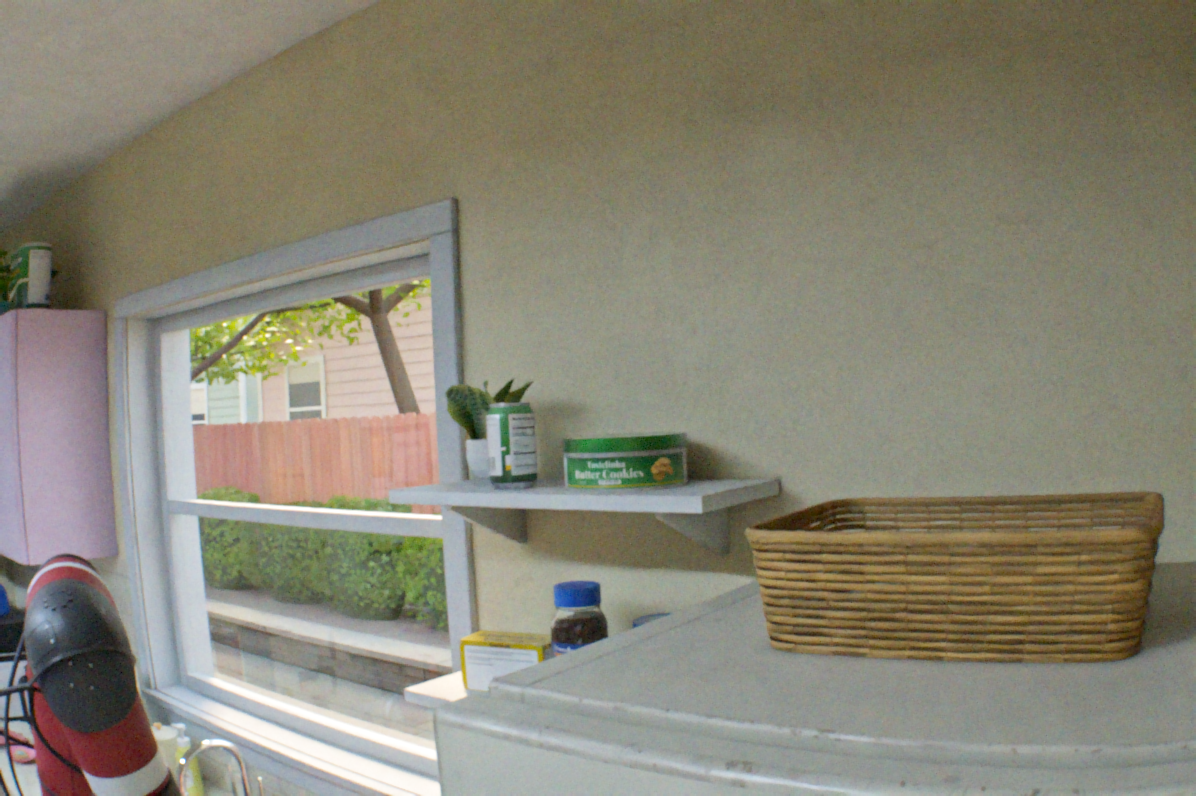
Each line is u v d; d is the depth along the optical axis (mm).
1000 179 1033
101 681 670
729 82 1244
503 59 1483
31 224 2838
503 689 692
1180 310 906
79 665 658
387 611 7235
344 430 8223
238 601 8068
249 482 9174
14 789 1735
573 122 1401
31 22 1377
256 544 8695
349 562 7268
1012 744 474
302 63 1812
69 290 2561
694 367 1289
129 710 691
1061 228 991
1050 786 411
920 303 1101
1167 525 919
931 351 1094
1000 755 474
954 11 1049
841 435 1166
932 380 1095
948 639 659
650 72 1318
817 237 1178
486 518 1397
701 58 1268
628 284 1350
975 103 1045
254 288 1976
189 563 2408
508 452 1257
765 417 1228
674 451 1183
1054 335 1003
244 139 1936
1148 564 576
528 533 1469
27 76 1649
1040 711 519
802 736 549
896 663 672
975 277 1058
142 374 2320
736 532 1256
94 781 676
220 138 2000
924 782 451
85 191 2502
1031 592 619
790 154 1196
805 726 554
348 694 5960
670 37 1296
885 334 1129
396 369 10140
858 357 1151
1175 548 912
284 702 2219
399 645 6249
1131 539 571
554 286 1428
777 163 1207
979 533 636
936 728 521
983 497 853
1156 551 583
